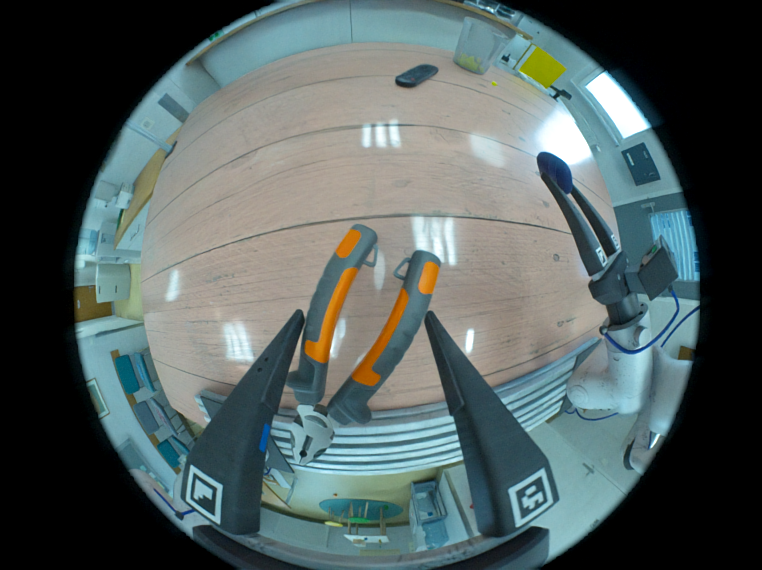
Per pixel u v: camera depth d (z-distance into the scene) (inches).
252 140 8.00
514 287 10.00
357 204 9.08
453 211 9.42
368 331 9.58
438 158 9.13
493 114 8.99
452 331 9.89
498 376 10.40
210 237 8.43
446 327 9.85
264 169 8.41
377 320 9.57
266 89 7.18
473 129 9.05
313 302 3.94
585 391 4.51
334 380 9.66
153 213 6.99
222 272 8.72
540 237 9.94
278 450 7.99
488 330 10.06
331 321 3.96
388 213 9.22
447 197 9.34
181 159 6.86
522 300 10.11
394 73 8.10
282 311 9.21
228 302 8.90
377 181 9.04
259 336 9.20
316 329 3.82
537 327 10.39
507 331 10.18
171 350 8.52
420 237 9.41
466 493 30.17
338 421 3.55
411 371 9.90
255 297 9.03
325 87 7.92
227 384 9.21
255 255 8.86
